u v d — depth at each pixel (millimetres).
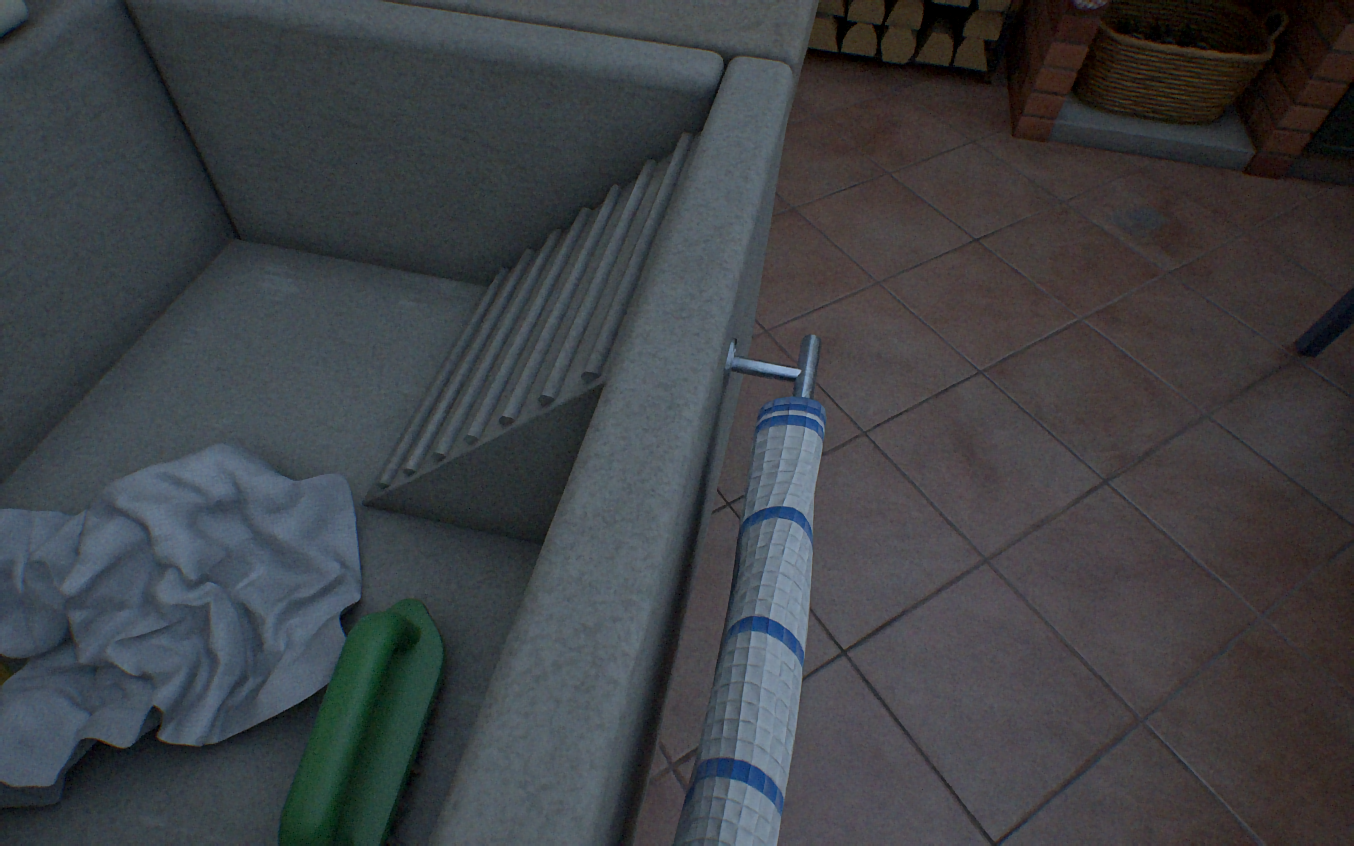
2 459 566
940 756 1083
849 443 1422
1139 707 1140
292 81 602
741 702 312
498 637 514
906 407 1483
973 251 1793
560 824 239
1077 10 1848
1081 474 1403
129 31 597
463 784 246
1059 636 1204
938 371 1547
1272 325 1683
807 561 366
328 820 371
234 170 685
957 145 2075
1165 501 1375
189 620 471
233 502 499
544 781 246
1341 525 1361
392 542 554
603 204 591
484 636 514
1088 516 1347
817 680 1142
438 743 471
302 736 470
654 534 306
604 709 263
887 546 1289
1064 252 1807
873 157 2018
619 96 553
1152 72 1988
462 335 644
